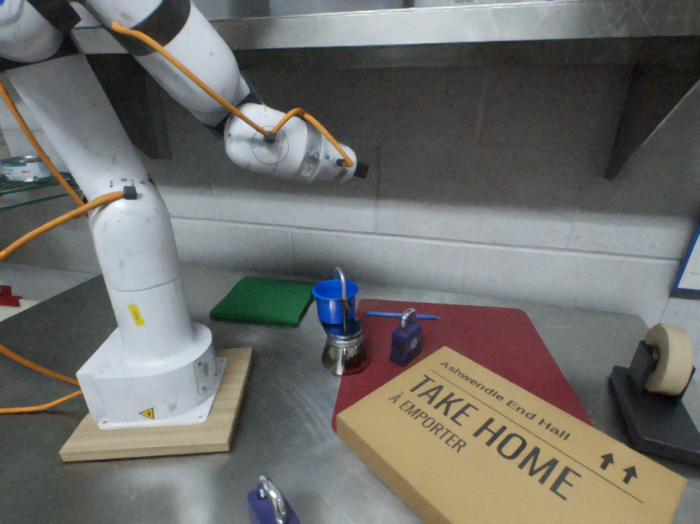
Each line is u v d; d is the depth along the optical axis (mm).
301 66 737
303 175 467
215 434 446
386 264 865
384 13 434
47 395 530
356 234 854
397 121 736
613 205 699
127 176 436
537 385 549
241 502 389
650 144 648
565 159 689
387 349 628
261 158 431
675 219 683
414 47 676
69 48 374
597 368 591
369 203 817
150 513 378
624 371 551
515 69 654
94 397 447
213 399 494
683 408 484
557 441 414
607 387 551
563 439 416
